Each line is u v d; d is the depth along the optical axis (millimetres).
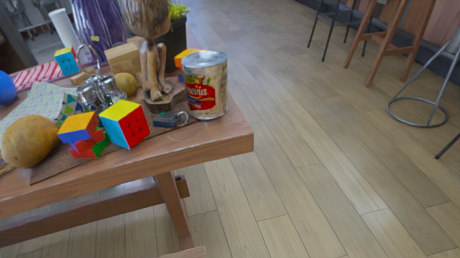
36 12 4352
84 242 1303
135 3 305
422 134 1405
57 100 576
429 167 1257
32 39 4267
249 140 403
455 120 1439
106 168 394
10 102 634
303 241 1121
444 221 1071
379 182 1246
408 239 1050
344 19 2517
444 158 1278
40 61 3391
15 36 1922
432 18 1671
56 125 425
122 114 366
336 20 2638
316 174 1333
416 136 1402
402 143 1383
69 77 669
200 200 1341
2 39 1858
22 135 374
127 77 496
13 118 572
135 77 531
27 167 408
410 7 1802
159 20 332
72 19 4572
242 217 1241
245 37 2652
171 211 966
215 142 394
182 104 465
